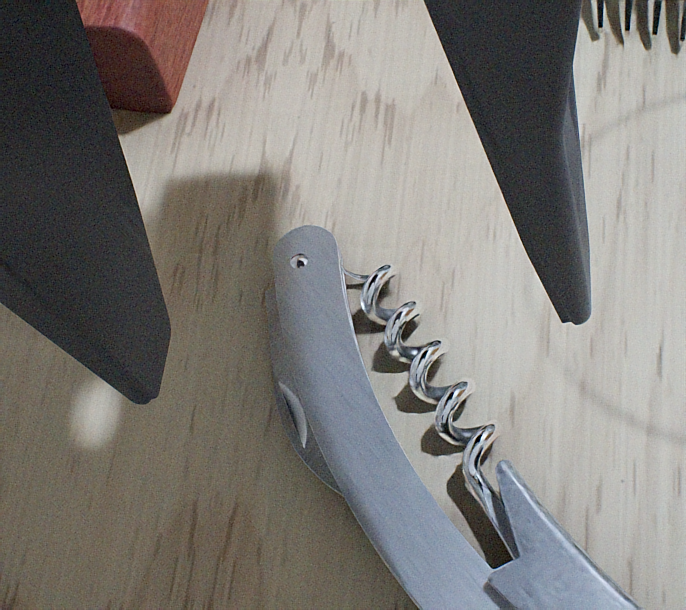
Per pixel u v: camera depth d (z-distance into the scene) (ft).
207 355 0.781
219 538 0.719
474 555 0.658
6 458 0.774
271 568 0.703
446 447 0.718
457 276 0.773
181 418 0.763
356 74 0.870
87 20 0.828
